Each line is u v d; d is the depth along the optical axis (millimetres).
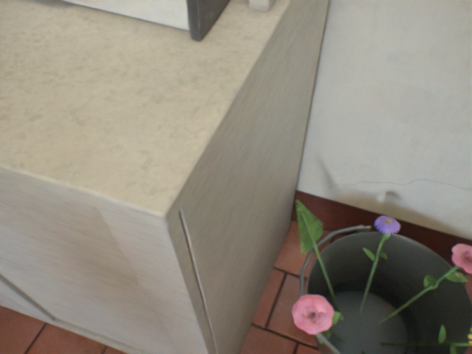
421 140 840
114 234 379
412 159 890
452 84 719
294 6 418
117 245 428
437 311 952
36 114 329
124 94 339
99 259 490
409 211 1035
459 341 846
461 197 933
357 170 978
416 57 701
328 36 724
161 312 558
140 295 560
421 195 972
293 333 1086
